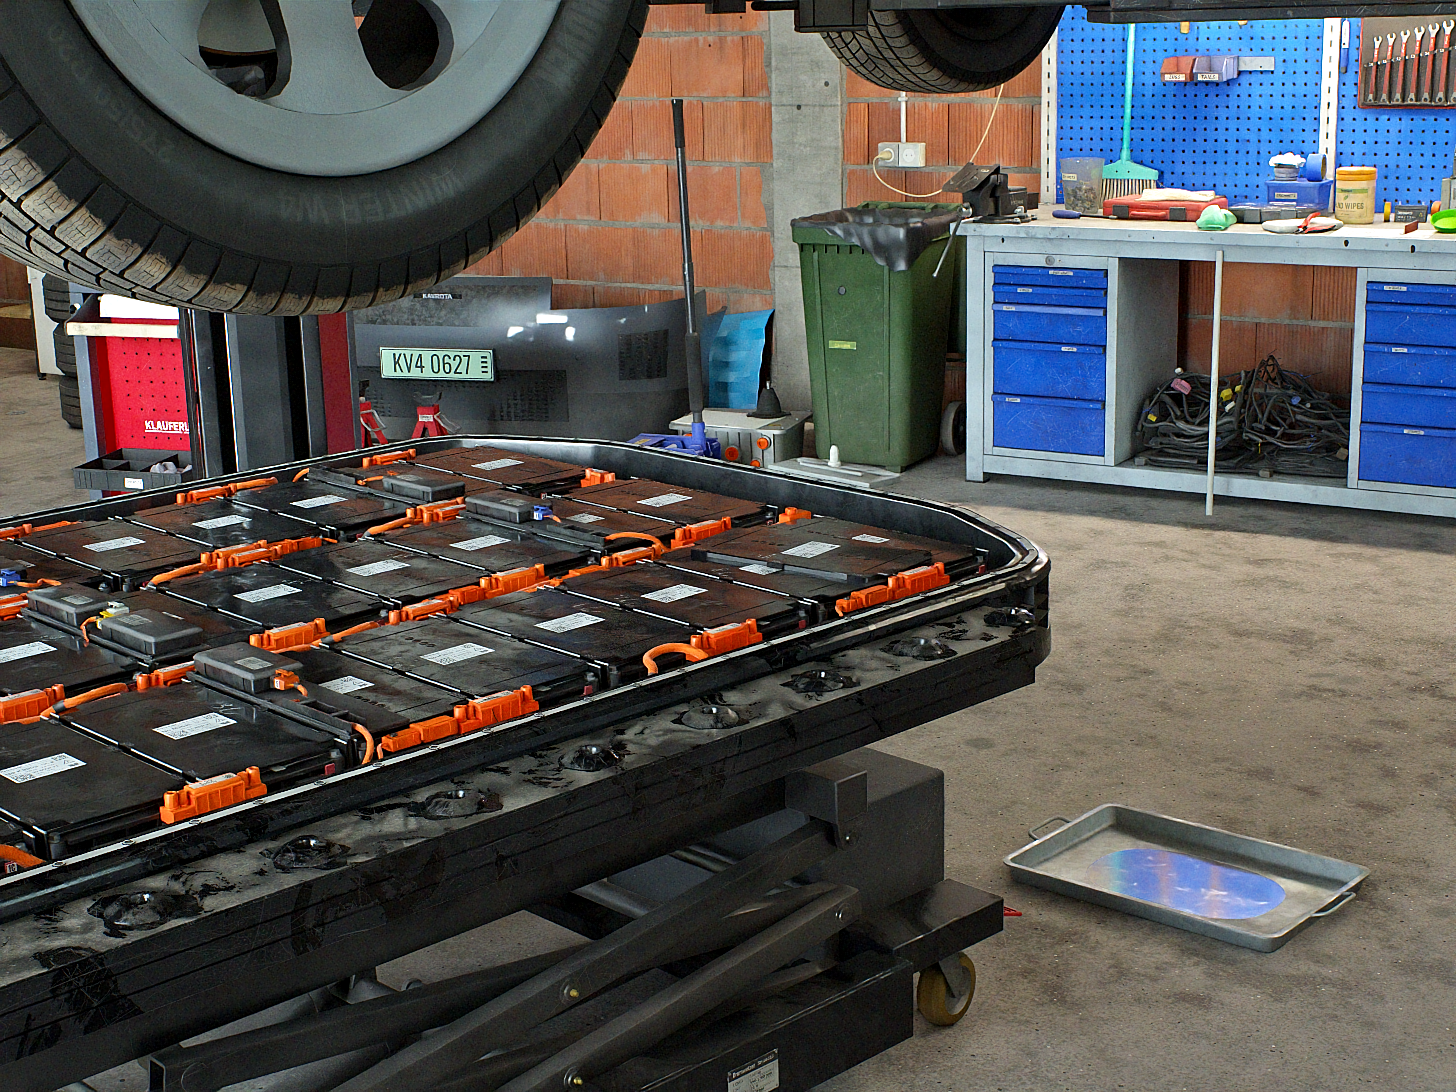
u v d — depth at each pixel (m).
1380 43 7.138
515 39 1.898
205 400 4.602
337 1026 2.753
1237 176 7.485
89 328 5.629
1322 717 5.038
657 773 2.362
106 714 2.472
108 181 1.633
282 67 1.768
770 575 2.988
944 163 8.090
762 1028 3.142
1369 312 6.690
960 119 8.018
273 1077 3.475
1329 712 5.071
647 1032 3.086
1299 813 4.463
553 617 2.812
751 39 8.392
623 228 8.894
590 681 2.596
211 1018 2.672
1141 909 3.973
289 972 2.743
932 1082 3.405
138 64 1.645
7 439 8.707
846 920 3.349
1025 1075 3.420
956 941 3.478
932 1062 3.469
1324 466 7.164
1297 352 7.562
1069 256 7.153
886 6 2.237
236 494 3.573
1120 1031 3.555
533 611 2.842
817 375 7.718
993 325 7.351
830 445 7.770
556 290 9.138
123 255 1.670
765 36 8.355
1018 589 2.947
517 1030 2.910
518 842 2.237
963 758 4.831
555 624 2.780
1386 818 4.424
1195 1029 3.555
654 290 8.887
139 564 3.134
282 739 2.373
